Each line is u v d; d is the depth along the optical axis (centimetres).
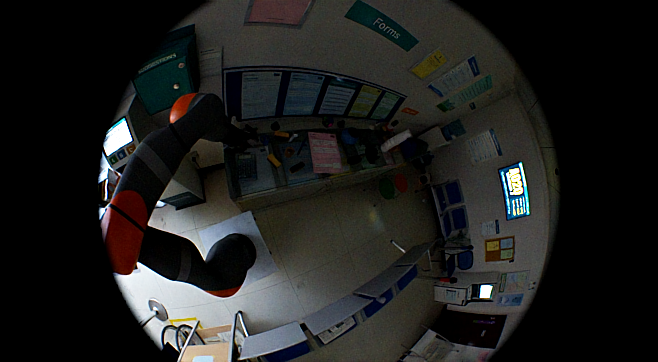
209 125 28.2
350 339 154.2
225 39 29.2
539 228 78.3
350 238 191.3
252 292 125.3
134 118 19.7
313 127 99.1
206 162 115.7
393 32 44.7
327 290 161.6
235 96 60.1
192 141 25.4
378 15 34.0
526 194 107.3
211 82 47.1
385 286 110.6
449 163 248.4
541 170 71.3
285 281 144.2
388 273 136.6
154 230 20.7
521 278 97.2
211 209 126.6
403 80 90.2
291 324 95.0
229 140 43.3
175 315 69.2
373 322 176.5
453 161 239.5
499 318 106.8
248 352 54.2
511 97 88.2
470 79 79.9
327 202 188.1
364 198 215.5
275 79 63.2
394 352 177.9
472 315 181.6
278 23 32.0
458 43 41.3
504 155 141.4
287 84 69.3
